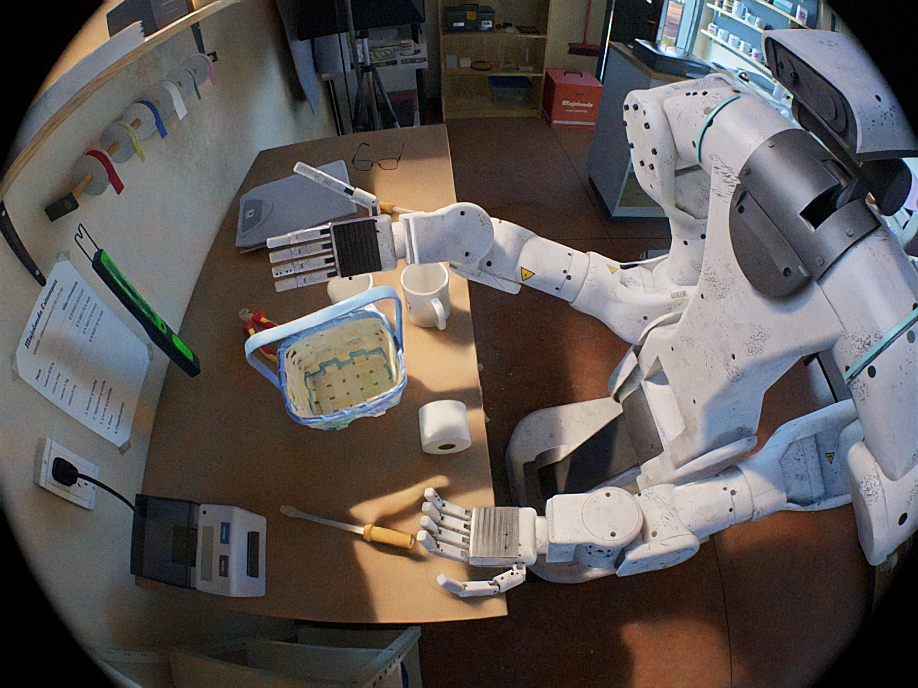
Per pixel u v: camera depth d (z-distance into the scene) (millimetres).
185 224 753
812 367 1594
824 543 1091
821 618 883
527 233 542
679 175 396
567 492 835
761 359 278
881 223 154
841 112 117
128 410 537
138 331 590
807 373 1576
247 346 427
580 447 791
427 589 477
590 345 1694
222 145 895
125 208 537
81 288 432
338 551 504
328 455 586
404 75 1917
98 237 470
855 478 167
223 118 879
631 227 2137
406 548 510
